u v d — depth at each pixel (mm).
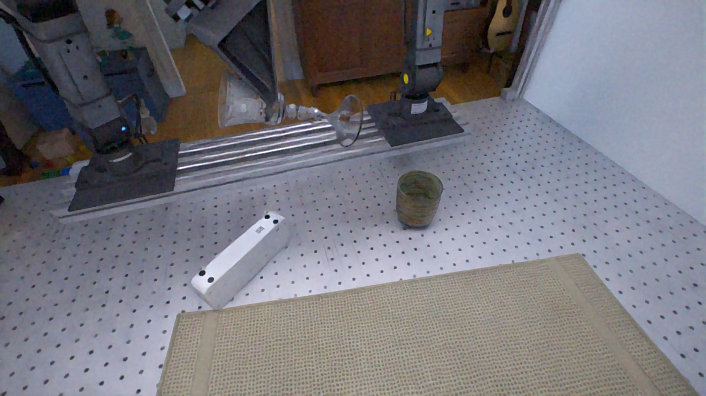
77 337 479
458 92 2800
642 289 513
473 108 919
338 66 2637
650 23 610
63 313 507
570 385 417
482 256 564
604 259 554
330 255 573
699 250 565
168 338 475
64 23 418
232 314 496
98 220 646
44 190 713
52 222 645
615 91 698
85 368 448
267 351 456
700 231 591
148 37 2517
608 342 454
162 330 484
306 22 2340
